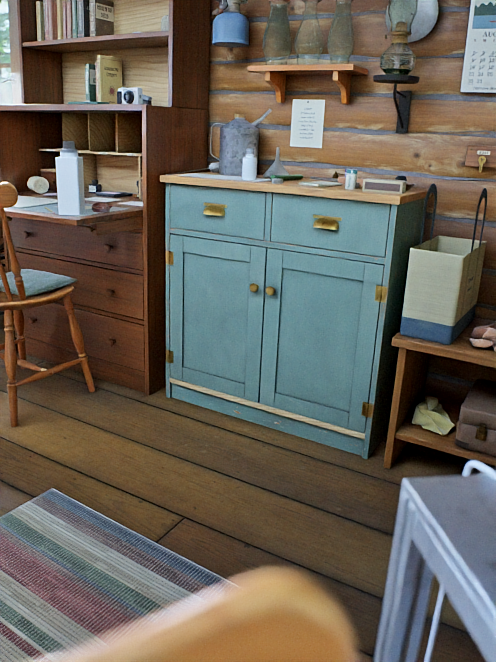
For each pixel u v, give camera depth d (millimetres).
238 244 2027
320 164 2200
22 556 1450
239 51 2239
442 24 1855
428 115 1949
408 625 722
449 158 1949
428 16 1854
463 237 1994
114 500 1708
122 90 2153
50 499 1677
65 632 1232
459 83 1876
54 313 2563
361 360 1900
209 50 2302
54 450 1957
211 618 219
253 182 1930
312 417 2052
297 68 1984
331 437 2047
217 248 2076
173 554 1480
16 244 2579
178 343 2280
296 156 2236
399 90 1981
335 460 1971
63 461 1895
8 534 1523
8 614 1269
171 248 2180
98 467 1871
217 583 1389
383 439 2120
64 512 1623
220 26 2065
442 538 588
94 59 2572
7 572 1394
